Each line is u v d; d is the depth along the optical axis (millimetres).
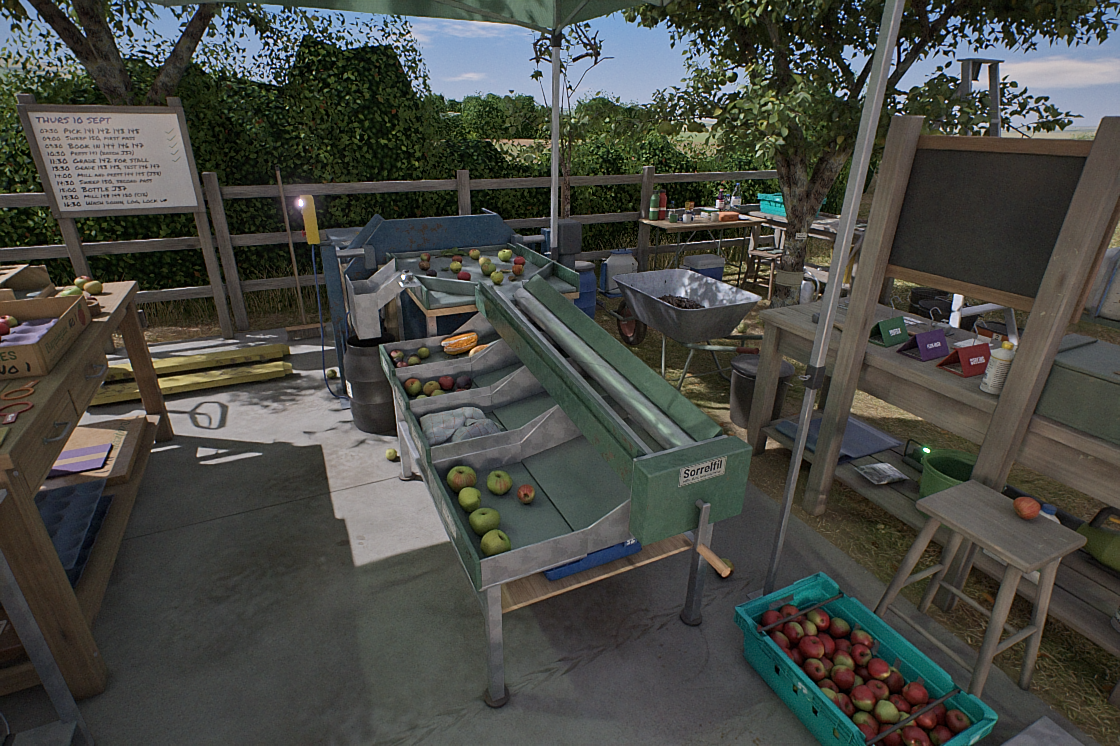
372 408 3189
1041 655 1957
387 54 5308
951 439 3281
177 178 4070
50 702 1759
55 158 3755
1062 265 1625
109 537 2180
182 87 4808
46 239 4730
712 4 4460
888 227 2097
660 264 7069
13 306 2215
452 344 2644
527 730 1696
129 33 5448
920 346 2253
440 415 2135
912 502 2439
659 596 2178
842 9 4653
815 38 3640
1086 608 1915
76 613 1700
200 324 4877
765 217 6233
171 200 4103
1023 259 1779
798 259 4769
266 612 2087
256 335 4703
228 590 2181
